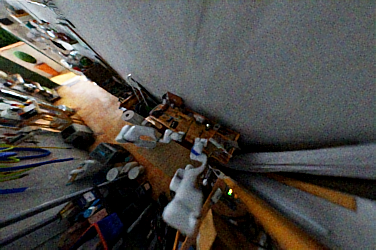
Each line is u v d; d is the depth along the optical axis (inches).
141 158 66.63
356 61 8.66
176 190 20.52
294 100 14.71
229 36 12.47
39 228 29.06
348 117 12.59
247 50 12.69
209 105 31.64
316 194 18.47
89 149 74.61
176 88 34.83
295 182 22.72
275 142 27.85
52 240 29.36
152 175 60.24
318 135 17.53
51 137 65.13
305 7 7.84
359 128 12.90
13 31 87.27
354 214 14.10
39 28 67.69
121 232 31.59
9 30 85.75
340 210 15.37
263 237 22.26
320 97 12.52
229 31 12.04
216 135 35.87
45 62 140.03
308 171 17.99
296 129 19.27
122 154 61.50
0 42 119.27
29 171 41.24
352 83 9.94
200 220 23.52
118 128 82.34
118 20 21.76
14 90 88.53
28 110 62.36
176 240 26.54
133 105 63.72
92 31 34.45
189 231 12.54
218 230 18.16
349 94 10.72
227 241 16.94
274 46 10.88
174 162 37.80
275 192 26.31
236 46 13.01
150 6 15.00
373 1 6.34
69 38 55.40
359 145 13.50
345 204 15.04
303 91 13.00
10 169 32.37
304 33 8.98
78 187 47.28
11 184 34.75
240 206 24.09
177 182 21.50
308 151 17.79
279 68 12.36
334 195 16.53
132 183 56.74
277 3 8.46
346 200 15.19
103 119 89.67
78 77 137.78
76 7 27.11
